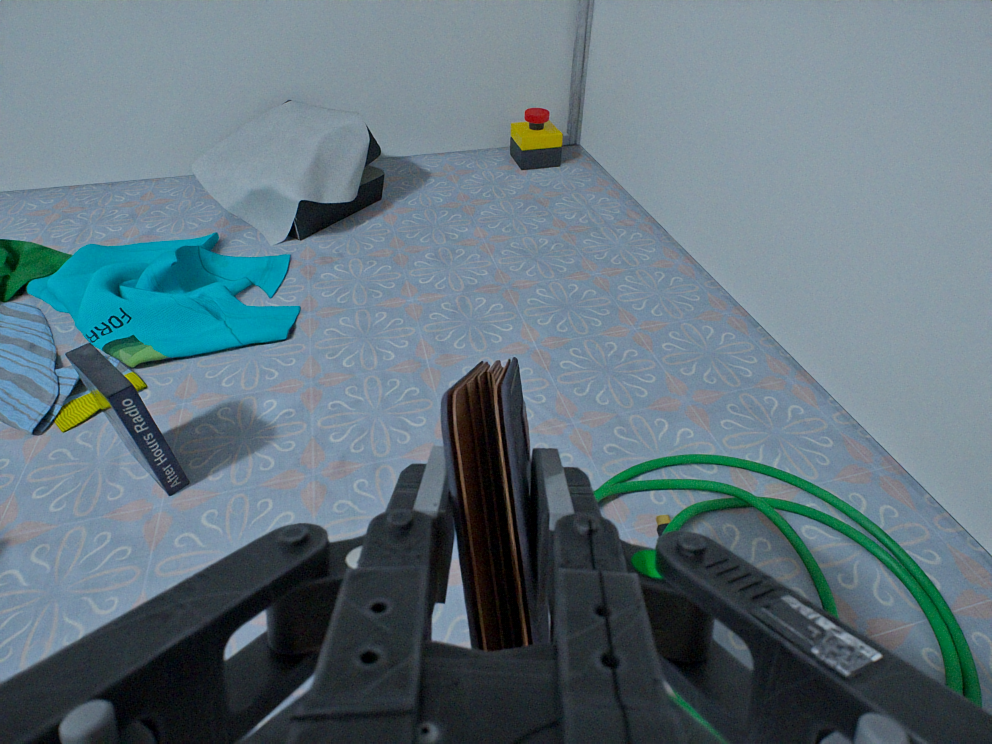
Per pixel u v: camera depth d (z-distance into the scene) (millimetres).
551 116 980
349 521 425
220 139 868
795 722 80
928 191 410
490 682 73
